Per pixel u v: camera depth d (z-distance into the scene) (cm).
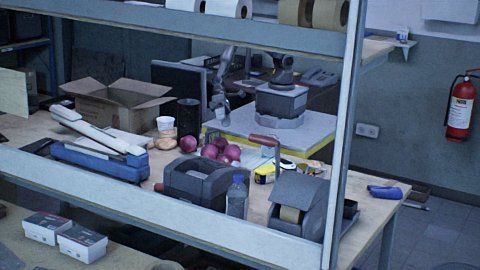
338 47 148.1
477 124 406.9
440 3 382.9
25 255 188.7
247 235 177.0
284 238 170.6
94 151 233.8
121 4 178.4
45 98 592.7
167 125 278.0
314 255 167.1
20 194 406.6
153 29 177.3
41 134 268.4
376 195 222.0
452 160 422.3
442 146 423.1
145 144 249.4
